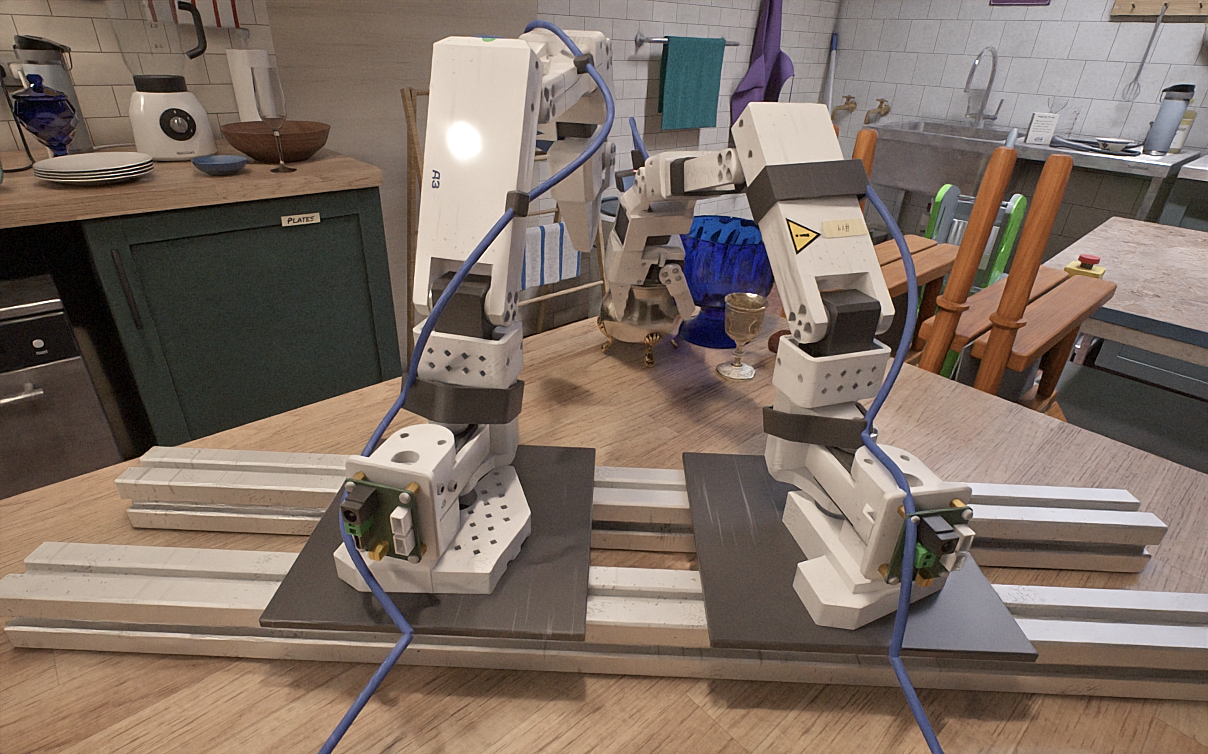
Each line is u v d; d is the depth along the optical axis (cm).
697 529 37.5
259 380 156.2
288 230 147.6
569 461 43.0
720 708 32.5
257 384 156.2
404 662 33.7
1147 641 32.3
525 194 31.4
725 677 33.7
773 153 34.8
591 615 32.4
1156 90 268.9
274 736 30.3
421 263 33.5
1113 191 289.1
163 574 34.4
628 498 40.7
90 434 138.4
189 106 149.2
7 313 121.7
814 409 35.4
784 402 36.2
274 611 31.1
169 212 130.3
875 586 31.6
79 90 160.0
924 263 100.1
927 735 26.6
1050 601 34.4
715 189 45.8
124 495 40.9
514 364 35.3
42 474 135.2
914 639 31.1
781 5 309.1
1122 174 285.1
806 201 34.5
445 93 32.2
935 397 62.6
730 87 320.2
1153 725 32.6
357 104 205.2
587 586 33.4
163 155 148.8
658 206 53.1
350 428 53.8
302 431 53.1
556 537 36.4
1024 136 299.6
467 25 219.4
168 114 145.8
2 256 146.9
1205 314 135.0
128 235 127.1
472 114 32.0
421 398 33.9
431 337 33.9
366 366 174.3
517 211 31.3
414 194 206.1
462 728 31.0
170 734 30.2
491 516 35.7
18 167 139.2
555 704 32.3
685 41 276.8
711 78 296.0
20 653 33.7
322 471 42.6
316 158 162.3
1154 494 50.0
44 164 127.4
